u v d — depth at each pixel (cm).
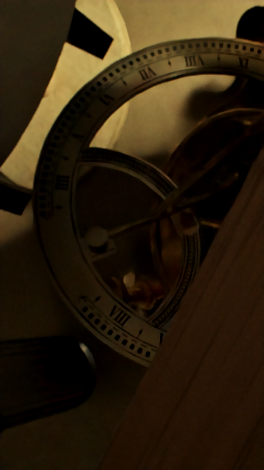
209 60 23.7
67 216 21.9
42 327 35.5
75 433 34.8
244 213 5.5
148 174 22.5
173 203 21.1
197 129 26.7
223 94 29.8
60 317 34.9
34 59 10.5
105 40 13.9
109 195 33.0
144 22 31.5
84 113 22.8
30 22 10.2
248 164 21.1
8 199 13.8
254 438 5.6
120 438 6.3
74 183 22.2
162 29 31.1
